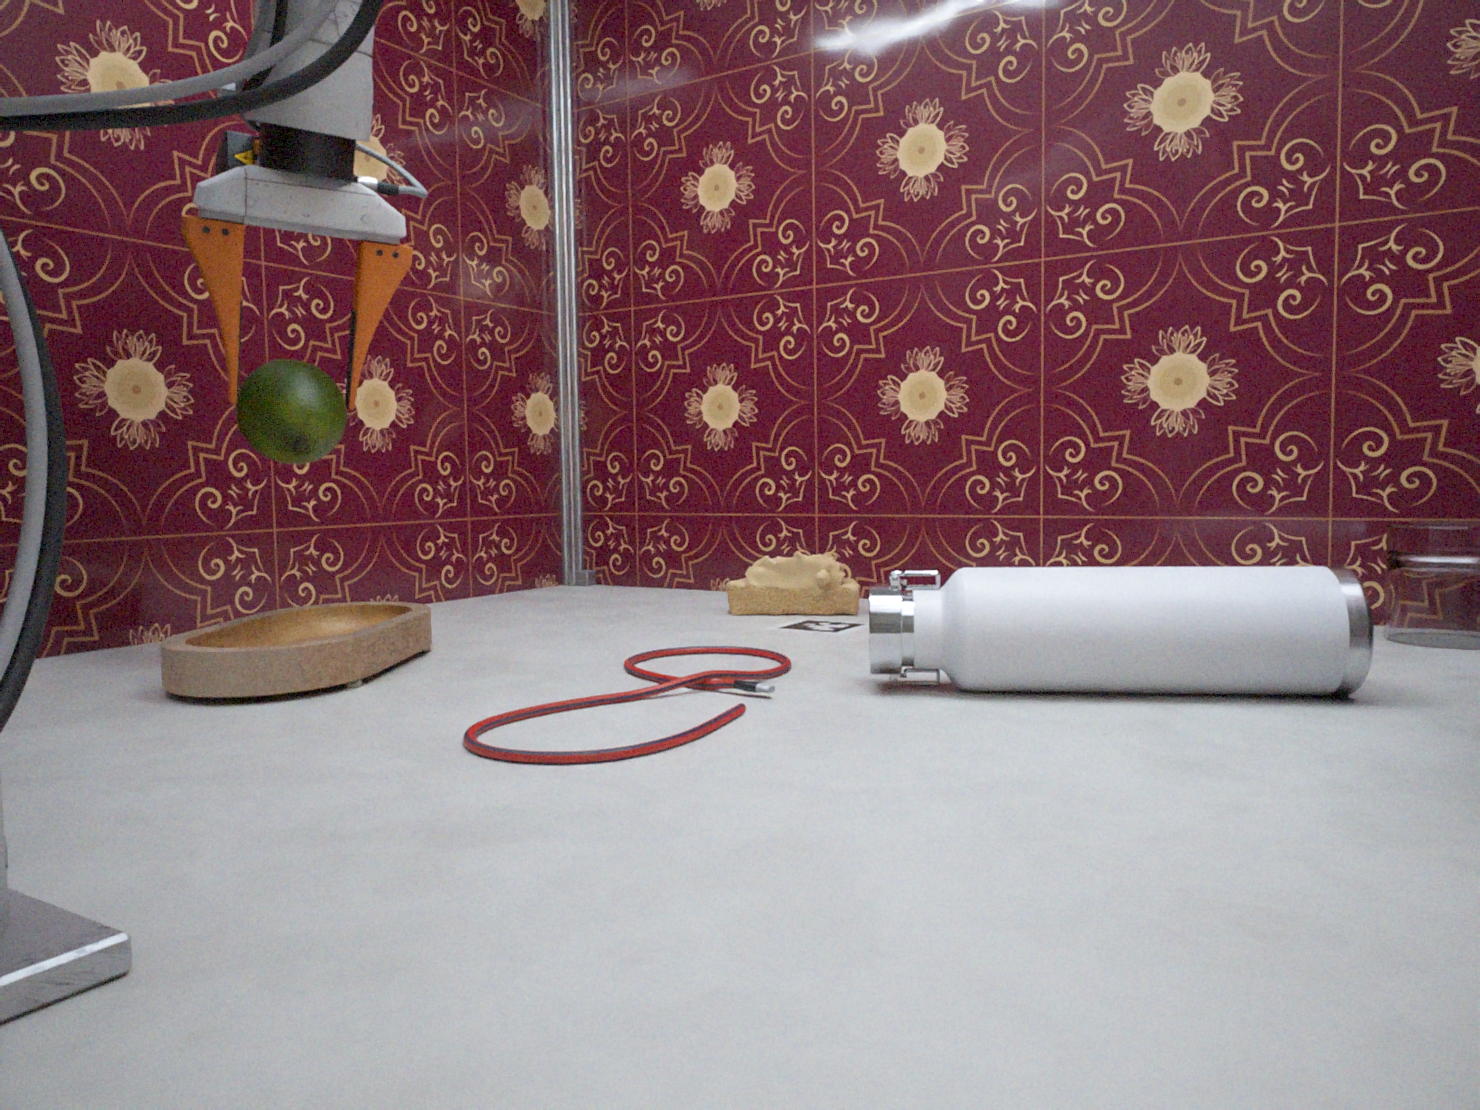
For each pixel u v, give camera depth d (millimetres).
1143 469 979
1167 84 947
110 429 865
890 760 495
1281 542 923
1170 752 502
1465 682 653
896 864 363
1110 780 458
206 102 353
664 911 327
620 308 1280
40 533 296
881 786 454
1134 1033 252
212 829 411
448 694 663
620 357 1285
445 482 1167
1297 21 891
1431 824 396
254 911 332
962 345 1061
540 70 1277
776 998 272
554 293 1307
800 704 618
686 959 294
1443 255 849
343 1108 227
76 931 290
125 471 876
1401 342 868
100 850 389
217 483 944
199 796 454
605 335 1295
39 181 816
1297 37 892
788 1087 232
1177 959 290
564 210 1291
